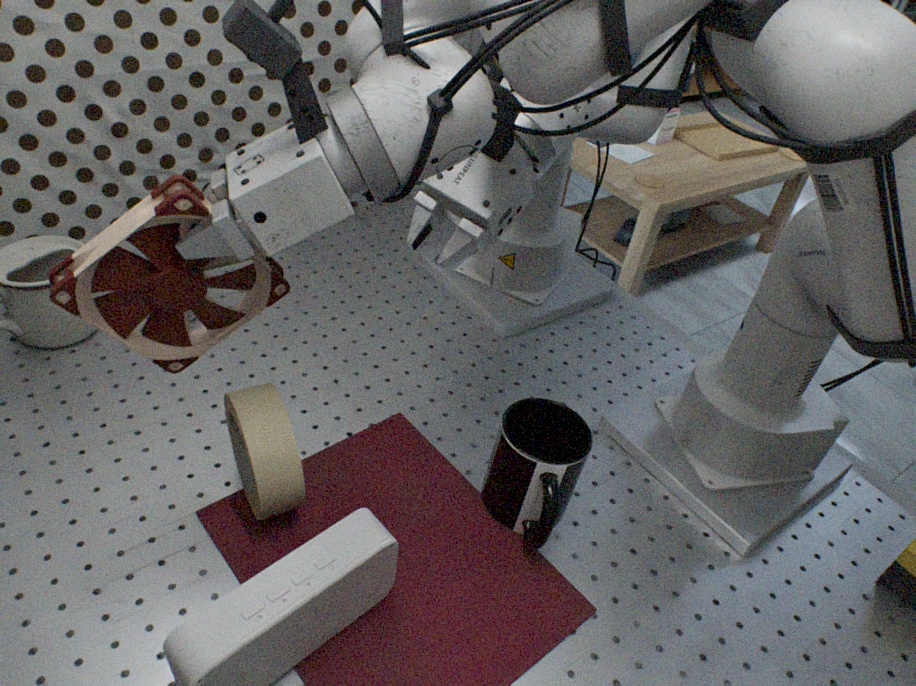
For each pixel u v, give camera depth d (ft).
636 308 3.051
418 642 1.707
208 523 1.903
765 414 2.085
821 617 1.907
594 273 3.243
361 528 1.634
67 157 2.511
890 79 1.119
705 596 1.920
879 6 1.158
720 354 2.323
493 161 2.016
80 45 2.324
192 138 2.755
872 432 6.720
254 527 1.912
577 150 7.843
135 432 2.144
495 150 1.984
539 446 2.128
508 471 1.897
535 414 2.052
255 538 1.884
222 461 2.093
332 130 1.442
